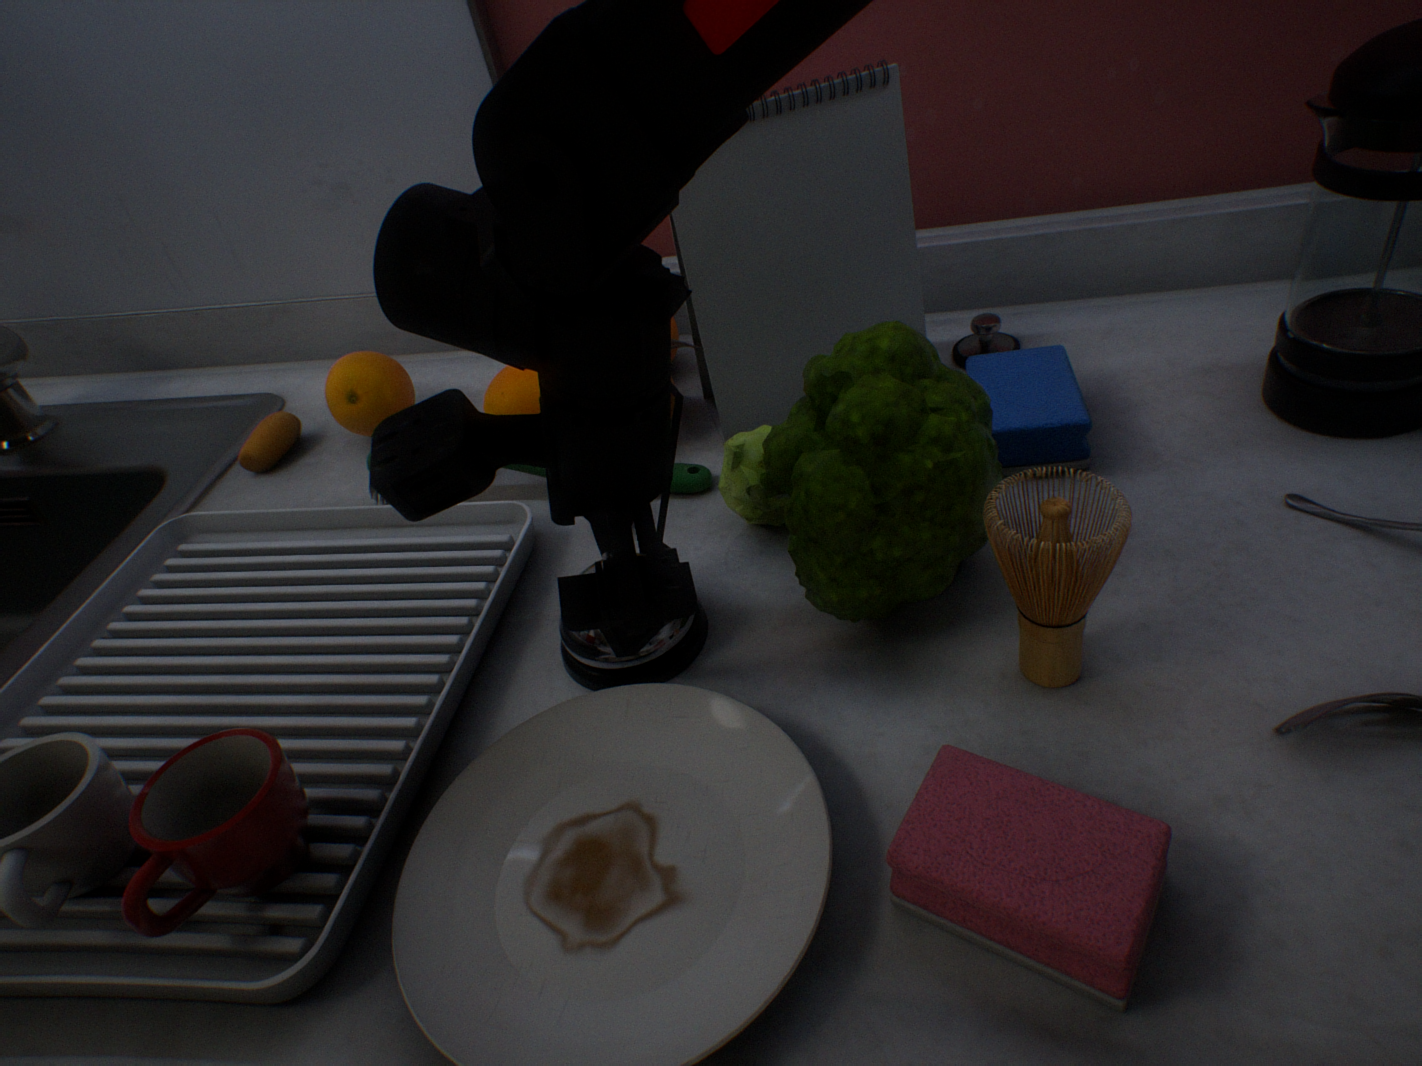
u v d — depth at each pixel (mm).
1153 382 661
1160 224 708
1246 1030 360
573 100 320
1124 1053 360
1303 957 375
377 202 802
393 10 707
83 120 803
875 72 599
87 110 797
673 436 437
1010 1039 369
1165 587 522
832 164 618
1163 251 719
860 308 661
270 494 754
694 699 495
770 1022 388
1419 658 464
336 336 890
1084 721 467
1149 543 549
